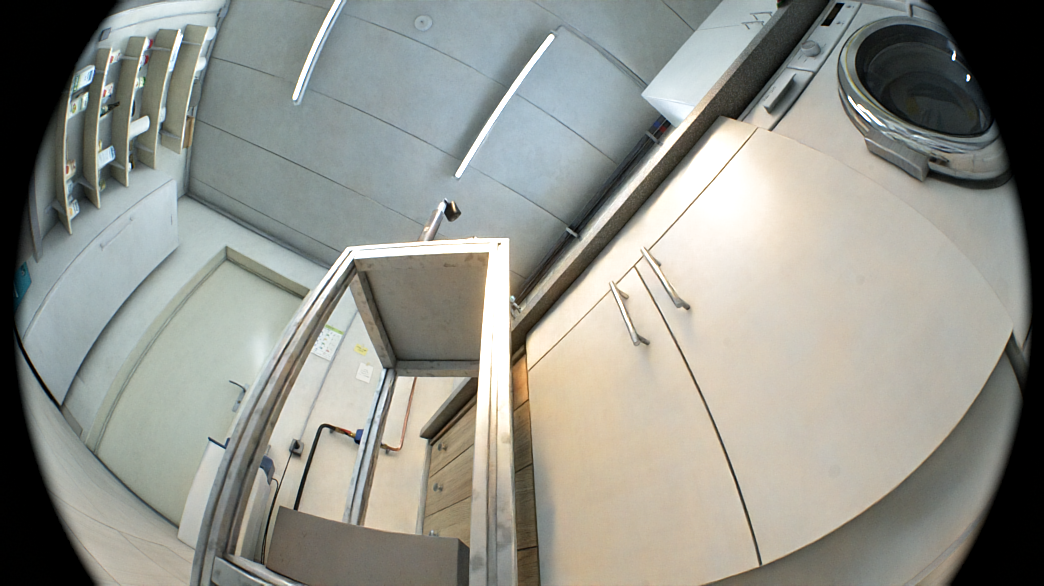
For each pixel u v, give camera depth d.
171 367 1.152
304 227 2.231
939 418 0.083
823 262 0.273
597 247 0.765
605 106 1.794
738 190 0.440
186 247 1.539
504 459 0.306
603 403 0.541
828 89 0.295
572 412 0.604
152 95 0.635
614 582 0.328
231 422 1.220
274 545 0.243
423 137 1.890
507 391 0.375
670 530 0.313
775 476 0.238
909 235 0.157
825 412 0.218
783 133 0.397
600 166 2.076
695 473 0.330
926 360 0.118
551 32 1.439
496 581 0.209
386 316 0.794
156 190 0.964
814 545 0.179
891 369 0.159
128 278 0.896
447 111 1.789
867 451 0.154
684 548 0.282
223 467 0.246
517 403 0.853
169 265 1.354
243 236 2.020
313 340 0.477
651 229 0.623
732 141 0.481
